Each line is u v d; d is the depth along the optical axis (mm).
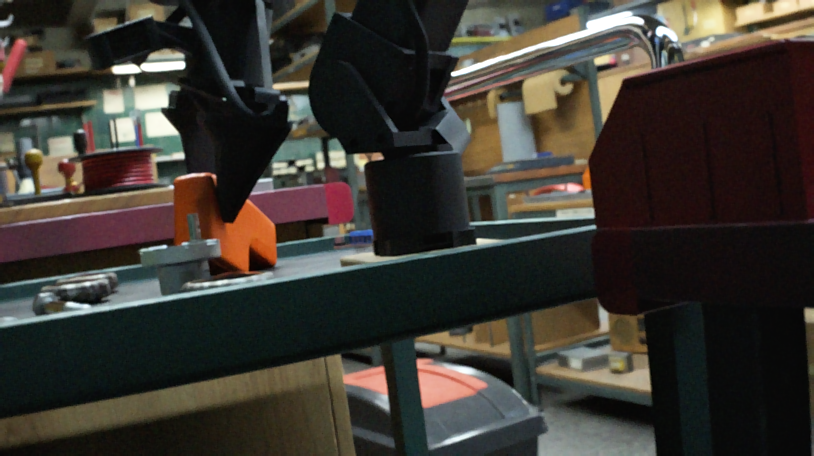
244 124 600
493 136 4104
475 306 445
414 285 429
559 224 624
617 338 3232
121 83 8036
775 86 325
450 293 438
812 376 2524
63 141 7780
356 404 1495
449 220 531
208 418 857
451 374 1563
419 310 430
